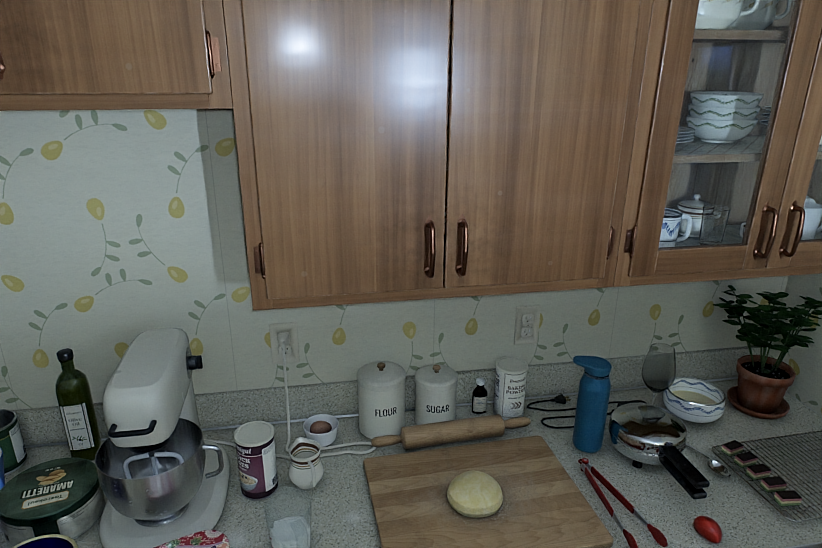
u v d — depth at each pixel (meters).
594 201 1.180
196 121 1.293
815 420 1.598
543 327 1.642
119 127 1.270
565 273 1.227
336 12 0.975
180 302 1.432
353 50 1.000
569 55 1.068
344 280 1.145
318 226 1.098
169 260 1.391
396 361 1.597
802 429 1.559
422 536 1.182
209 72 0.973
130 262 1.376
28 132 1.242
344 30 0.987
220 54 0.976
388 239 1.131
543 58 1.062
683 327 1.728
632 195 1.202
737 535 1.212
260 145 1.028
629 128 1.150
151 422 1.073
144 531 1.166
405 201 1.110
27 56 0.919
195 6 0.935
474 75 1.051
